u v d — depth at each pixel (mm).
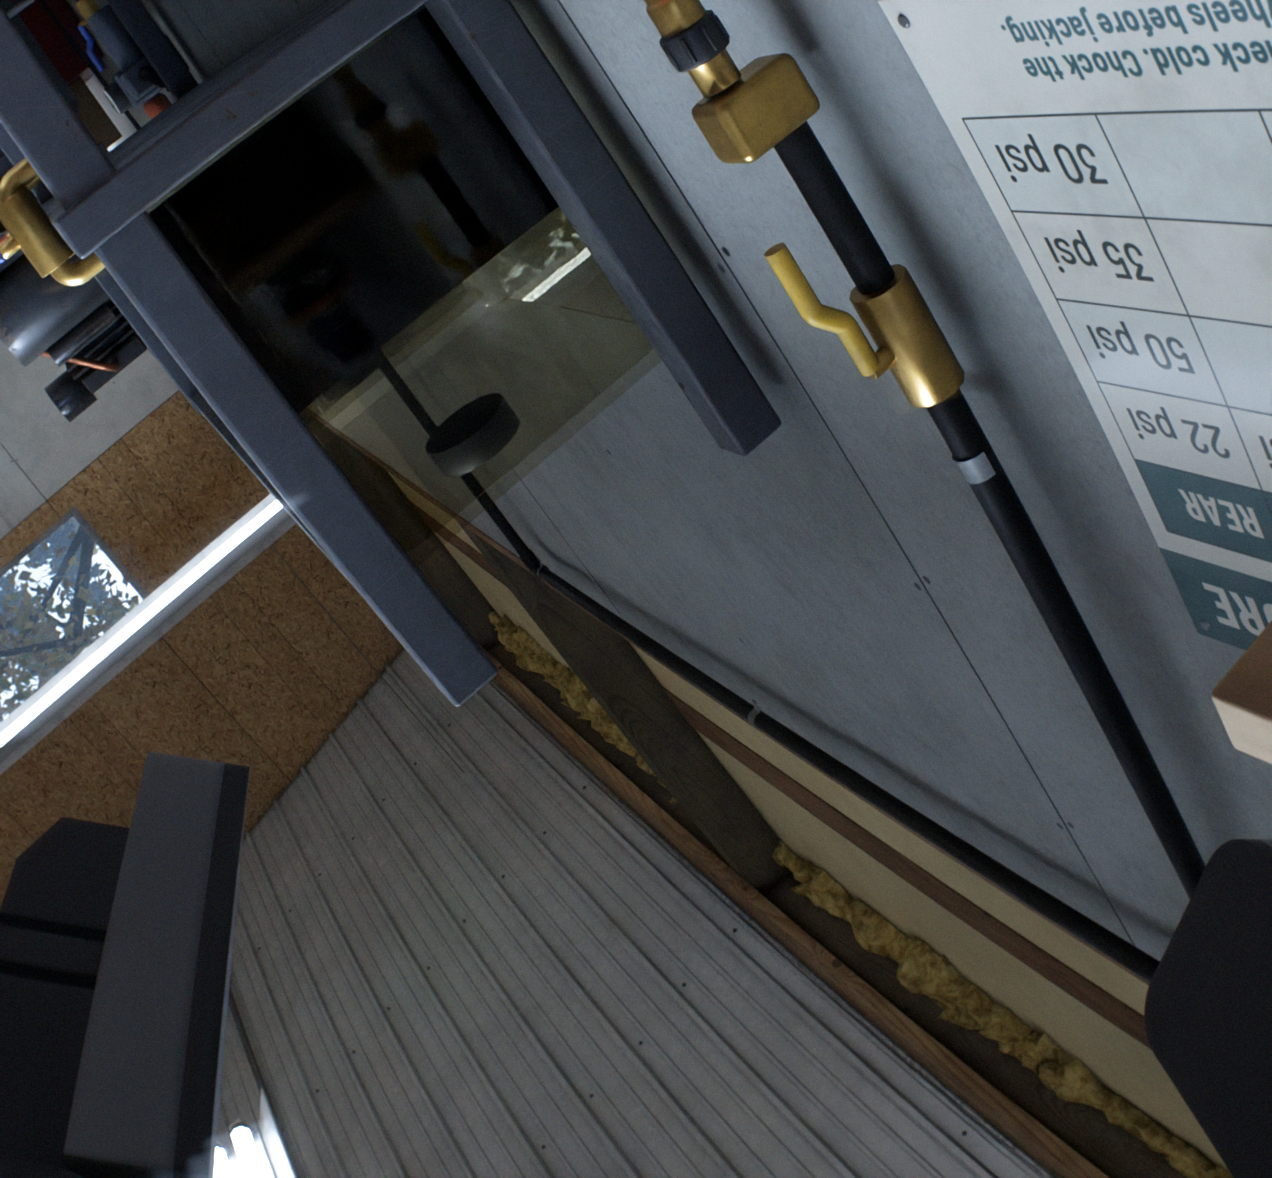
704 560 1611
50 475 6362
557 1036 4366
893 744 1485
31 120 787
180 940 69
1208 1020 102
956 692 1192
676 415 1313
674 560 1738
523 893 5066
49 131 793
